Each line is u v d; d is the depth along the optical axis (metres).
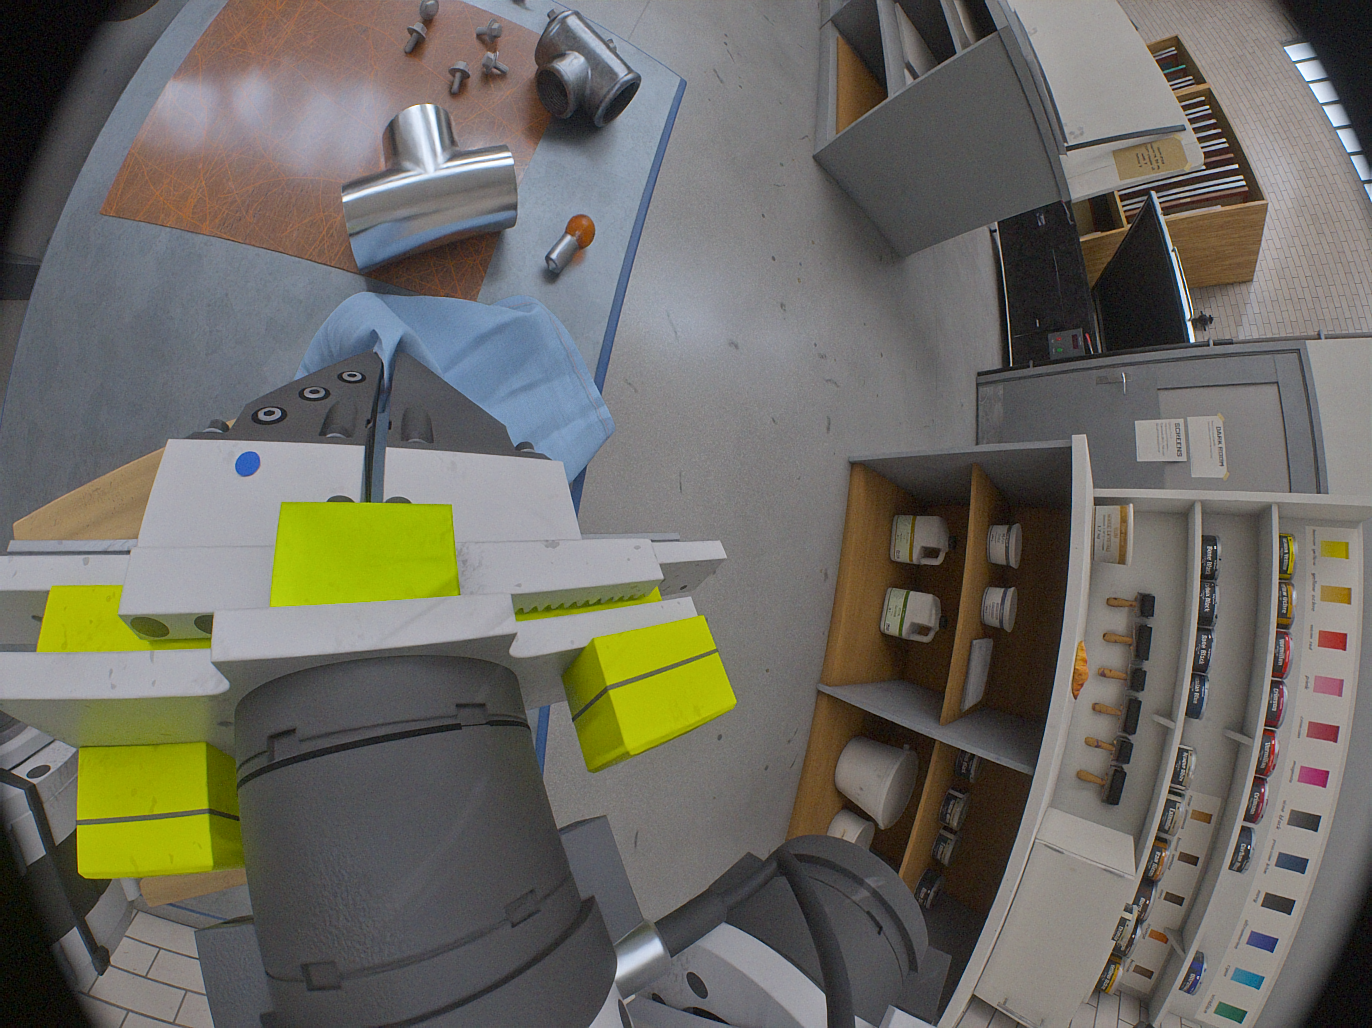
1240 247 1.269
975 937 0.939
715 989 0.059
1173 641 0.733
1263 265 1.216
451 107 0.192
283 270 0.147
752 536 1.177
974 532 1.070
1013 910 0.690
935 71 0.809
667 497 1.015
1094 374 1.603
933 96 0.894
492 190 0.183
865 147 1.199
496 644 0.055
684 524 1.046
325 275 0.165
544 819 0.055
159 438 0.106
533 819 0.051
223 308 0.126
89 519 0.069
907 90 0.914
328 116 0.142
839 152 1.261
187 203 0.093
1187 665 0.617
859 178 1.351
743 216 1.124
